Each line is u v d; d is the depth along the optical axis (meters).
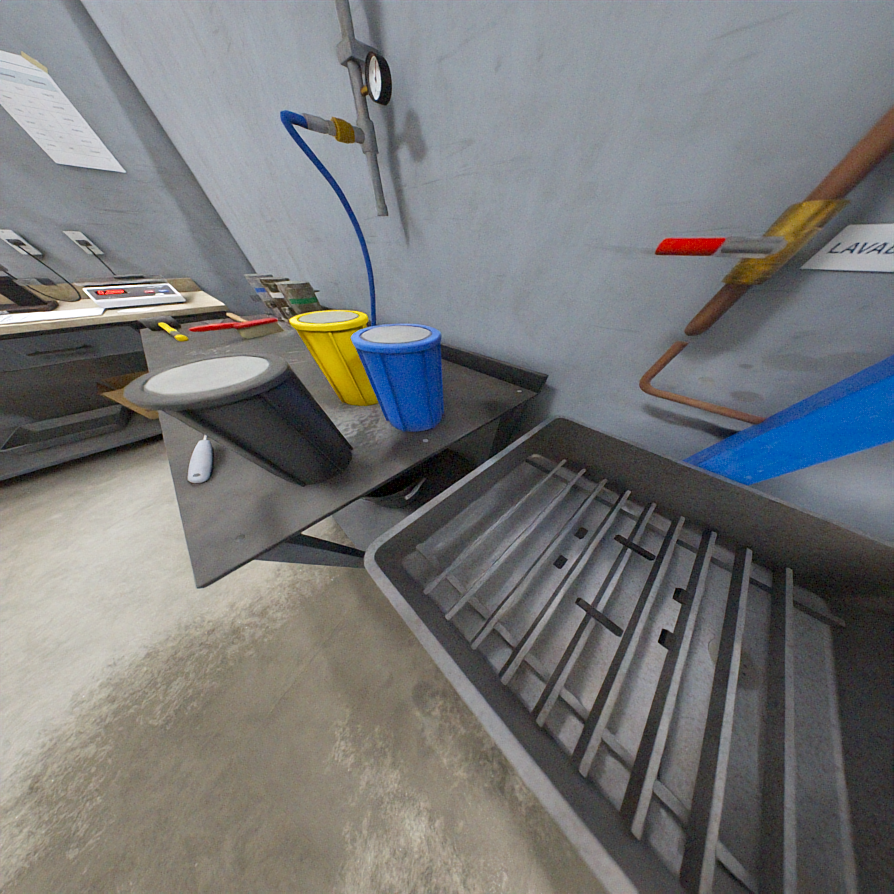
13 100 0.822
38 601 0.779
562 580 0.361
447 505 0.356
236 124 0.683
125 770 0.529
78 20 0.807
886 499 0.314
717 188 0.246
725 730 0.240
